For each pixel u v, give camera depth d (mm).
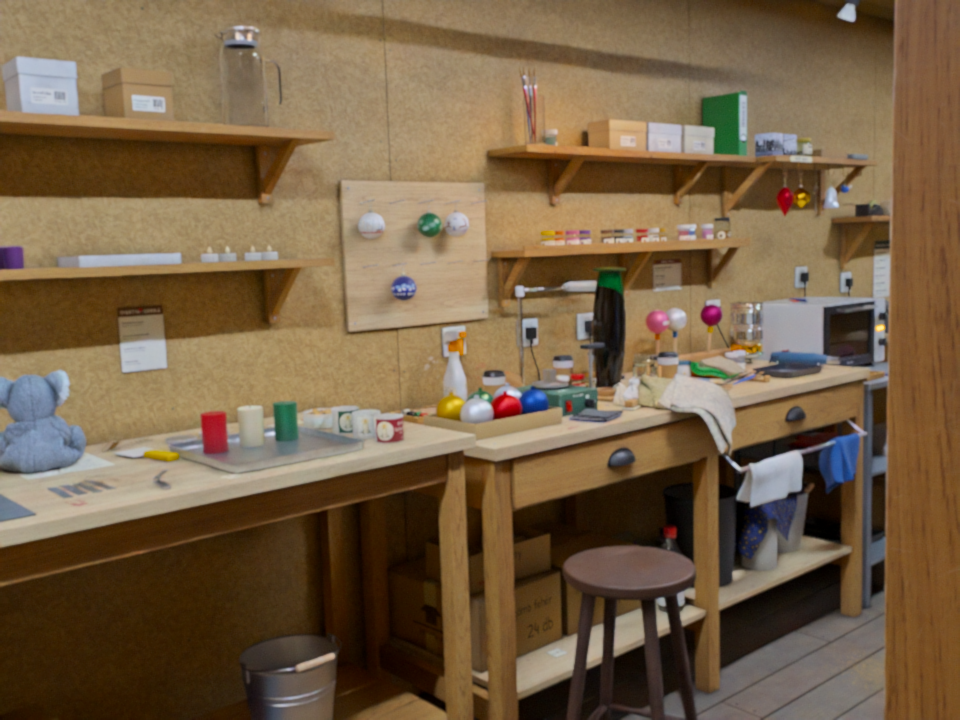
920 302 487
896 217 491
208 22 2352
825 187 4206
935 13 468
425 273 2811
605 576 2195
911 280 489
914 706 511
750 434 2919
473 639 2493
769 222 3951
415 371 2829
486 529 2306
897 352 498
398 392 2794
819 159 3711
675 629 2300
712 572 2852
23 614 2167
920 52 475
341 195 2614
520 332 2981
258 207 2469
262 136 2255
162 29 2280
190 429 2390
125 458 2073
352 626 2745
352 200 2633
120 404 2274
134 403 2296
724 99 3528
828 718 2723
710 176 3677
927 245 481
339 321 2648
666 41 3457
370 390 2730
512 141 3014
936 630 498
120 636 2313
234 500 1850
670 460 2677
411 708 2379
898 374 499
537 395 2491
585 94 3210
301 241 2556
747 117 3804
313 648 2330
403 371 2801
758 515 3151
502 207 3006
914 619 506
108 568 2283
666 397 2690
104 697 2298
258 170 2448
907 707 514
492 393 2738
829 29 4139
